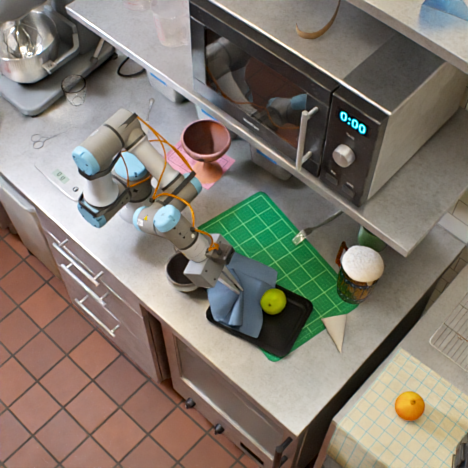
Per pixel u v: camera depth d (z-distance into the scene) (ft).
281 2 4.912
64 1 7.225
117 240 6.787
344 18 4.837
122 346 8.746
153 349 7.861
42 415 8.892
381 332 6.325
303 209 6.987
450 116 5.556
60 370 9.211
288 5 4.897
